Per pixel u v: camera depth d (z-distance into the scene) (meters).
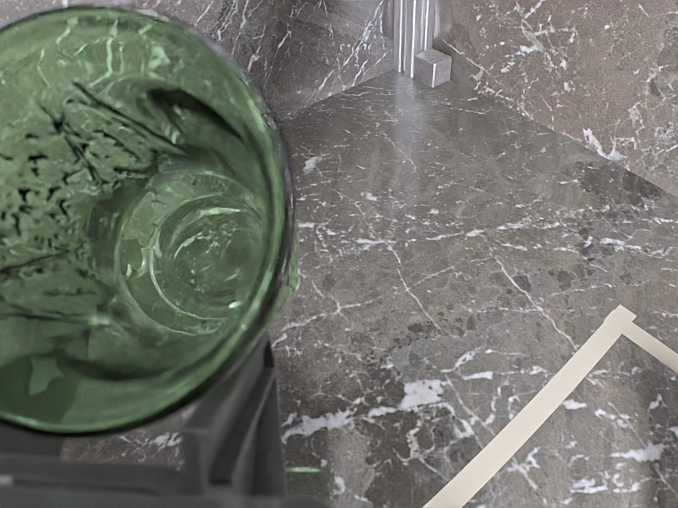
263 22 0.533
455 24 0.620
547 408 0.342
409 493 0.308
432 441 0.332
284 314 0.413
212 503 0.056
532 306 0.405
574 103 0.540
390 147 0.571
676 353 0.364
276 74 0.585
